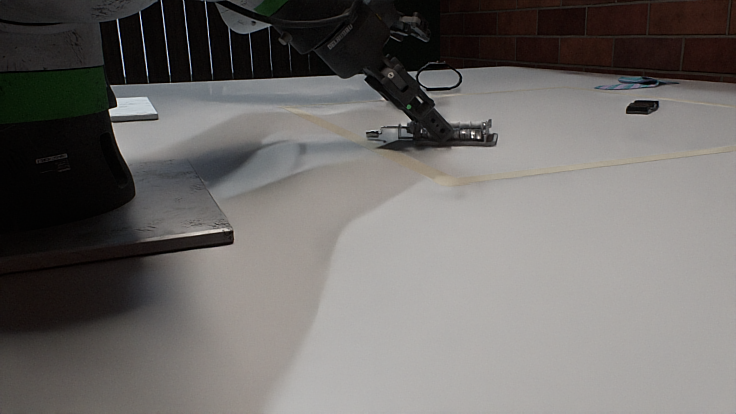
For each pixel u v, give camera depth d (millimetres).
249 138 835
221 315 326
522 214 481
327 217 485
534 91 1295
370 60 711
